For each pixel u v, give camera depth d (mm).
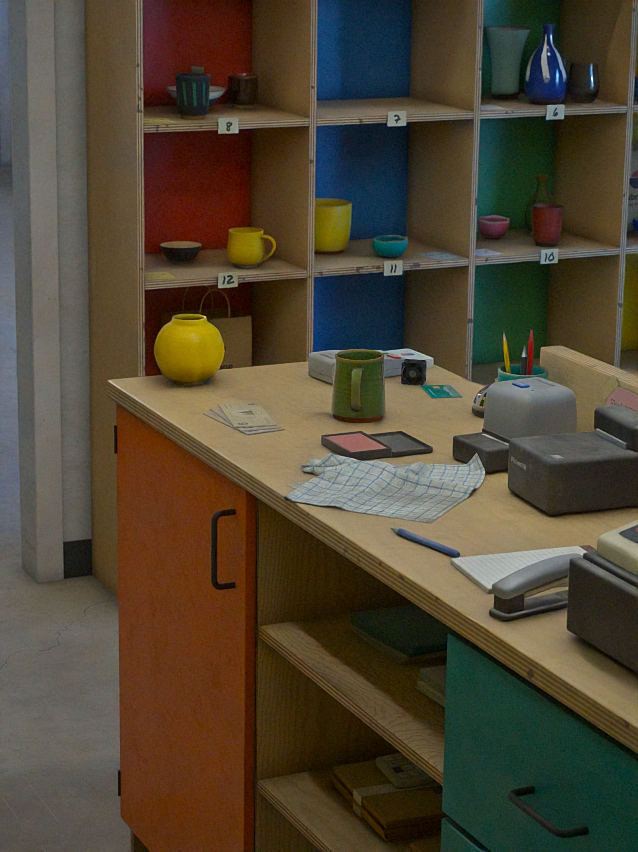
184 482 3522
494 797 2648
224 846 3518
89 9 5186
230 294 5559
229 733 3448
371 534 2956
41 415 5417
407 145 5673
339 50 5523
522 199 5863
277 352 5463
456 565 2817
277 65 5291
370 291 5732
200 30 5350
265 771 3417
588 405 3395
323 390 3745
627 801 2367
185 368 3725
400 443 3404
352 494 3108
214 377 3826
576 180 5781
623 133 5552
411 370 3789
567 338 5903
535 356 6004
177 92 5082
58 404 5429
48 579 5535
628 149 5555
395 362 3841
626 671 2472
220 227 5502
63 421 5459
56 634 5170
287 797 3354
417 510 3063
